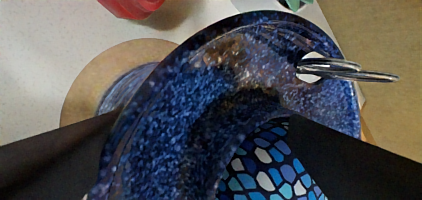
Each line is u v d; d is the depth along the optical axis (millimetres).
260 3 242
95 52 209
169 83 84
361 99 489
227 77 110
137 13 163
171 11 243
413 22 315
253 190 92
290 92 139
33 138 60
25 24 179
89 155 64
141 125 81
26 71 183
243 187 92
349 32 390
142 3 150
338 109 153
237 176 95
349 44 411
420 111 441
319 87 144
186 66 87
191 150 106
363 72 107
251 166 95
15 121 182
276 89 133
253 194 91
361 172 52
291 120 96
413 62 365
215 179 94
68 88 200
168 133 95
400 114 481
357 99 149
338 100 150
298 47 124
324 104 150
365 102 500
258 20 96
